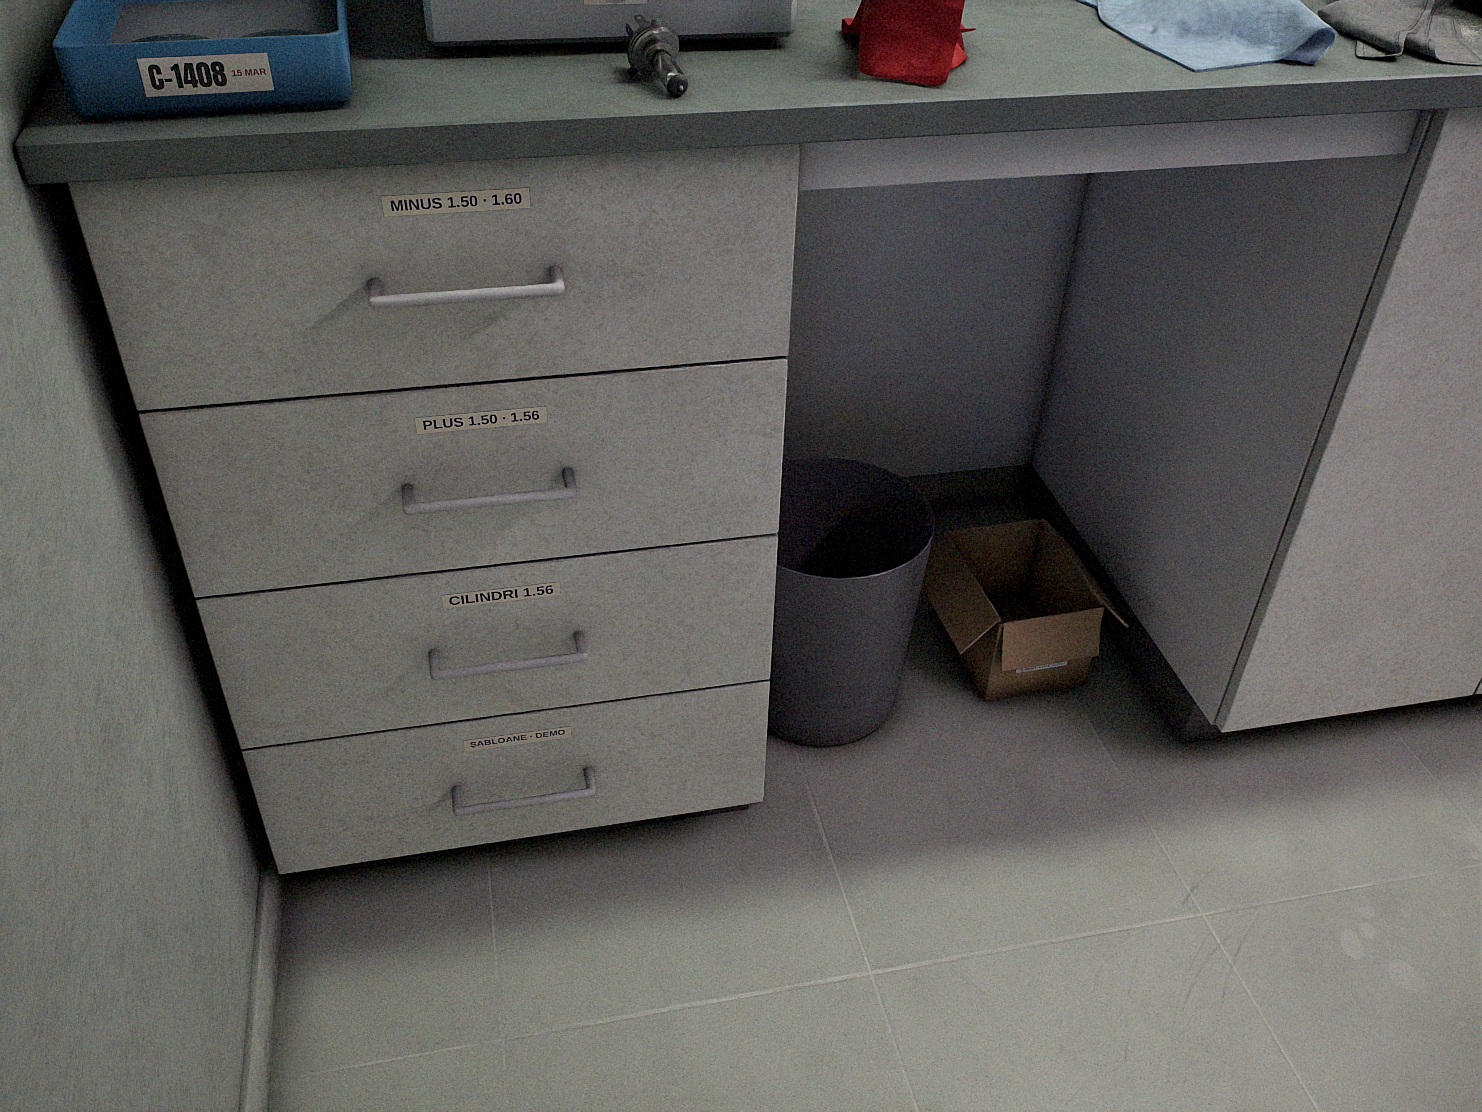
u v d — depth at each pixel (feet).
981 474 6.876
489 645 4.147
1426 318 4.156
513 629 4.128
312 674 4.063
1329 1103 4.331
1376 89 3.524
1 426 2.627
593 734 4.495
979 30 3.734
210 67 2.956
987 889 4.977
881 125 3.280
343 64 3.039
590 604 4.133
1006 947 4.774
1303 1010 4.604
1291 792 5.411
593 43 3.538
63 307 3.117
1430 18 3.841
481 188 3.231
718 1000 4.568
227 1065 3.855
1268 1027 4.547
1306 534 4.655
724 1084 4.322
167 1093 3.232
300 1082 4.284
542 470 3.783
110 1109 2.809
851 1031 4.488
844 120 3.251
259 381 3.419
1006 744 5.580
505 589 4.021
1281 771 5.503
